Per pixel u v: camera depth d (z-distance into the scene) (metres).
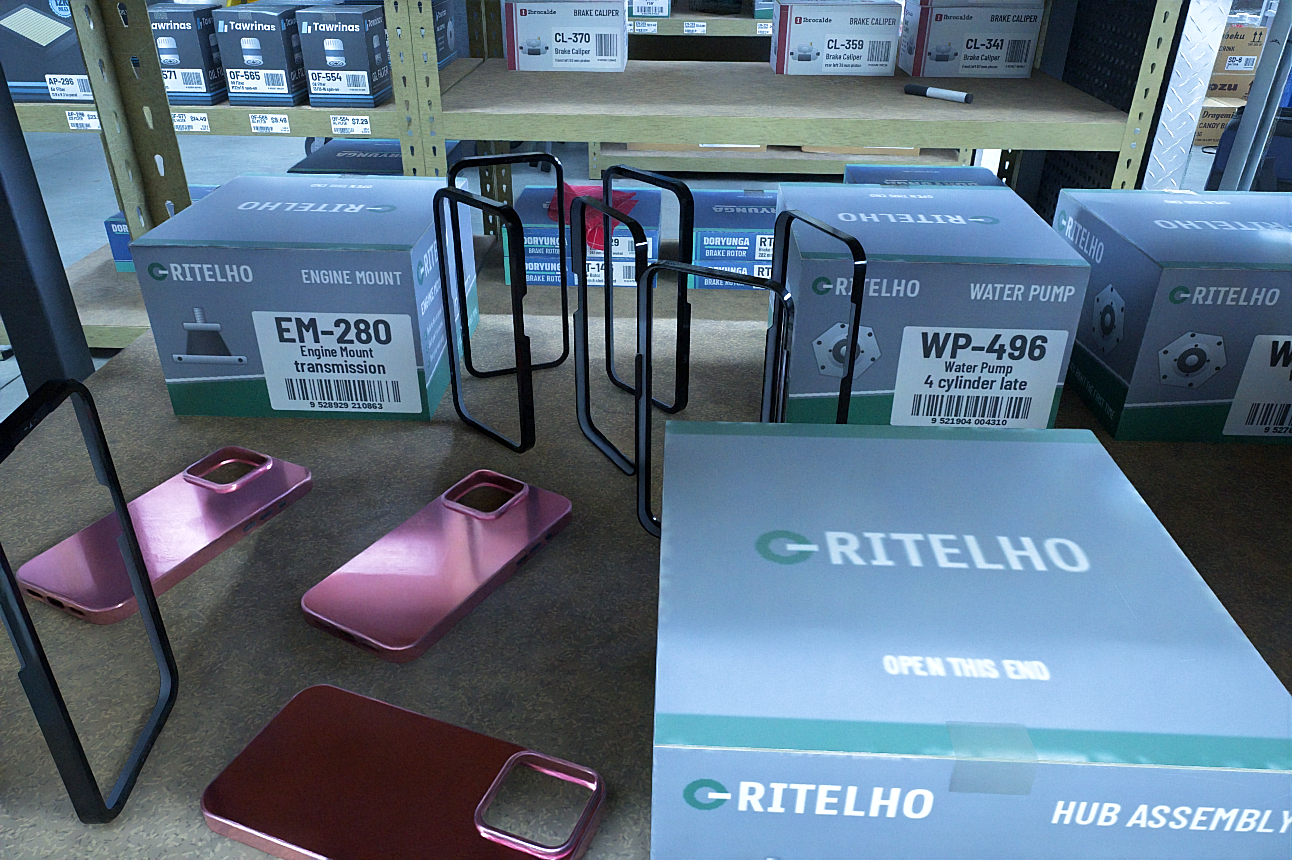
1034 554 0.326
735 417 0.671
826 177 3.149
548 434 0.647
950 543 0.332
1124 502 0.355
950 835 0.263
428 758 0.391
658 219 2.027
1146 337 0.608
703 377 0.726
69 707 0.427
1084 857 0.265
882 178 2.091
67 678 0.443
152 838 0.369
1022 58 1.938
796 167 3.052
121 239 2.048
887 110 1.647
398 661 0.451
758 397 0.698
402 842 0.356
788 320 0.443
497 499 0.577
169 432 0.645
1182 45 1.505
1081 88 2.003
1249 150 1.614
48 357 0.785
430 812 0.368
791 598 0.305
